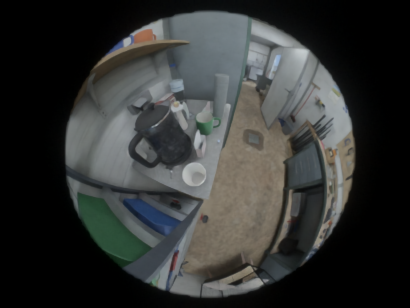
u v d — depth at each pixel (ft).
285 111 5.365
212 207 3.341
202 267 1.553
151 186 1.769
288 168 3.546
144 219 1.043
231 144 4.706
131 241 0.209
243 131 5.133
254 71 9.225
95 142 0.355
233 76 1.252
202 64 1.109
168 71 1.112
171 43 0.328
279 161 4.225
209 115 1.215
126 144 0.935
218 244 2.445
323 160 1.138
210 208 3.321
